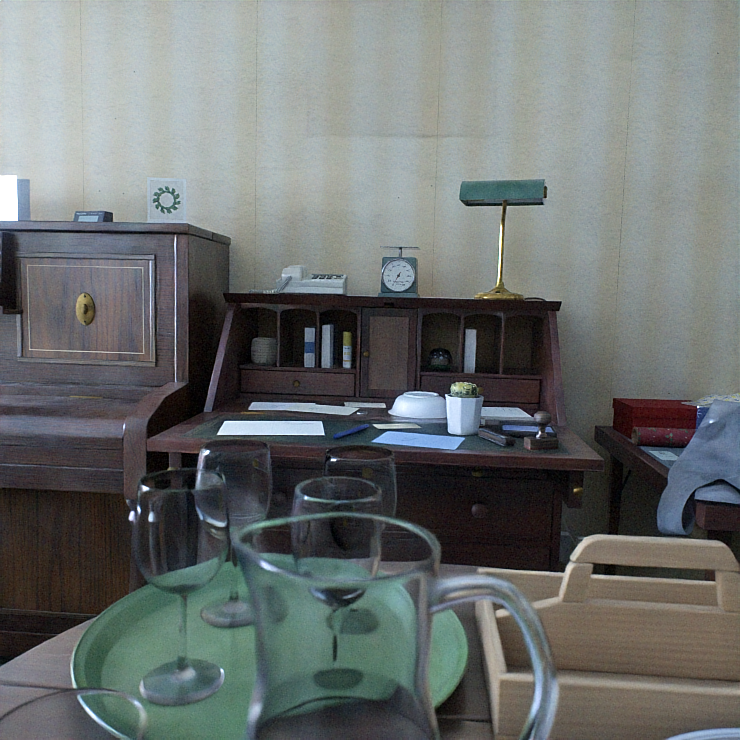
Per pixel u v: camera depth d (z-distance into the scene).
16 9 1.973
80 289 1.664
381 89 1.908
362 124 1.923
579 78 1.861
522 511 1.526
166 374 1.668
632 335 1.918
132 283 1.651
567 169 1.888
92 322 1.670
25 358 1.690
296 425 1.410
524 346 1.913
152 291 1.645
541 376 1.724
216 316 1.863
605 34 1.843
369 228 1.951
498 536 1.535
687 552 0.537
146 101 1.968
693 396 1.921
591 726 0.463
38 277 1.670
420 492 1.542
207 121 1.959
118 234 1.643
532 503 1.523
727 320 1.892
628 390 1.935
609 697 0.460
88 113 1.986
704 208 1.867
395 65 1.898
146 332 1.661
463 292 1.946
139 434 1.412
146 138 1.979
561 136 1.880
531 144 1.889
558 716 0.464
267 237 1.978
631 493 1.964
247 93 1.941
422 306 1.691
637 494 1.963
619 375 1.933
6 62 1.991
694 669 0.546
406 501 1.547
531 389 1.732
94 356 1.678
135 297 1.654
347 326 1.950
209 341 1.810
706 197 1.864
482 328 1.918
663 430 1.625
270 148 1.951
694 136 1.851
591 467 1.184
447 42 1.880
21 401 1.550
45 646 0.585
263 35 1.921
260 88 1.937
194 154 1.972
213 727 0.474
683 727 0.458
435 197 1.926
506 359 1.921
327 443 1.252
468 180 1.913
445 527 1.545
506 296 1.727
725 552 0.535
